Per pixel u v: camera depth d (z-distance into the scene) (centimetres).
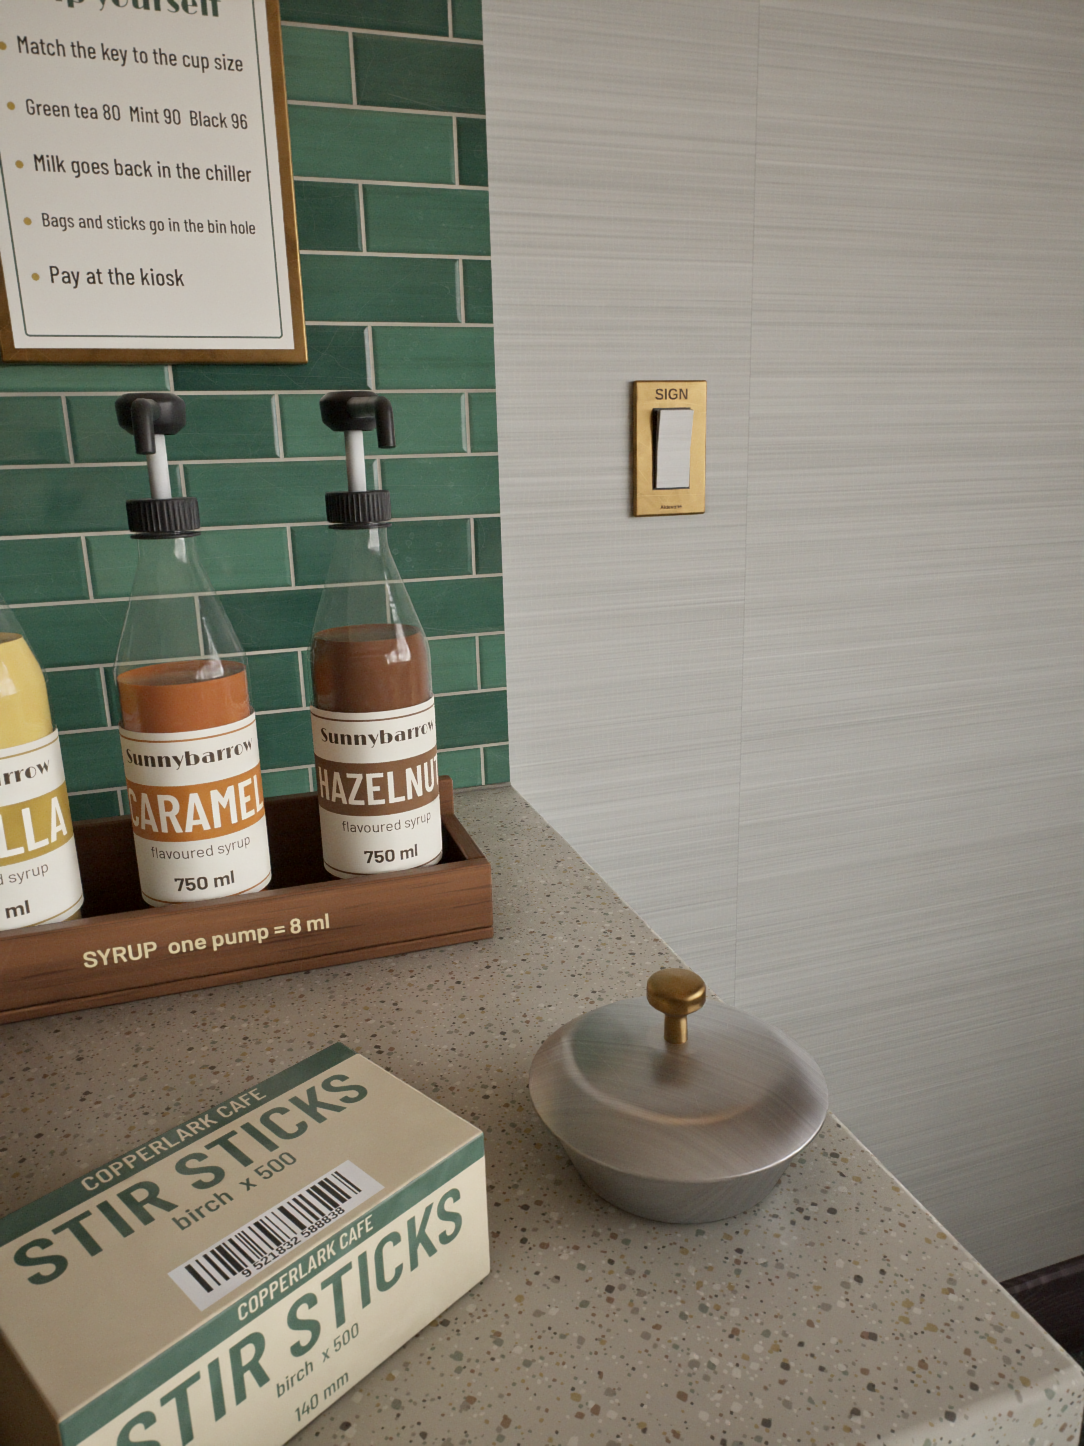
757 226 85.7
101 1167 33.0
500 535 83.9
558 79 77.9
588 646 89.9
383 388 78.2
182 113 68.7
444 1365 32.3
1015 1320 33.3
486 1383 31.6
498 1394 31.2
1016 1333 32.8
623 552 88.8
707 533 91.0
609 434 85.9
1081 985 120.4
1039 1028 119.8
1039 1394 30.9
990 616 103.2
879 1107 114.5
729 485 90.5
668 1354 32.5
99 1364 25.7
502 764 88.8
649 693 92.9
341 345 76.5
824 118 85.4
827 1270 35.6
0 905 53.0
